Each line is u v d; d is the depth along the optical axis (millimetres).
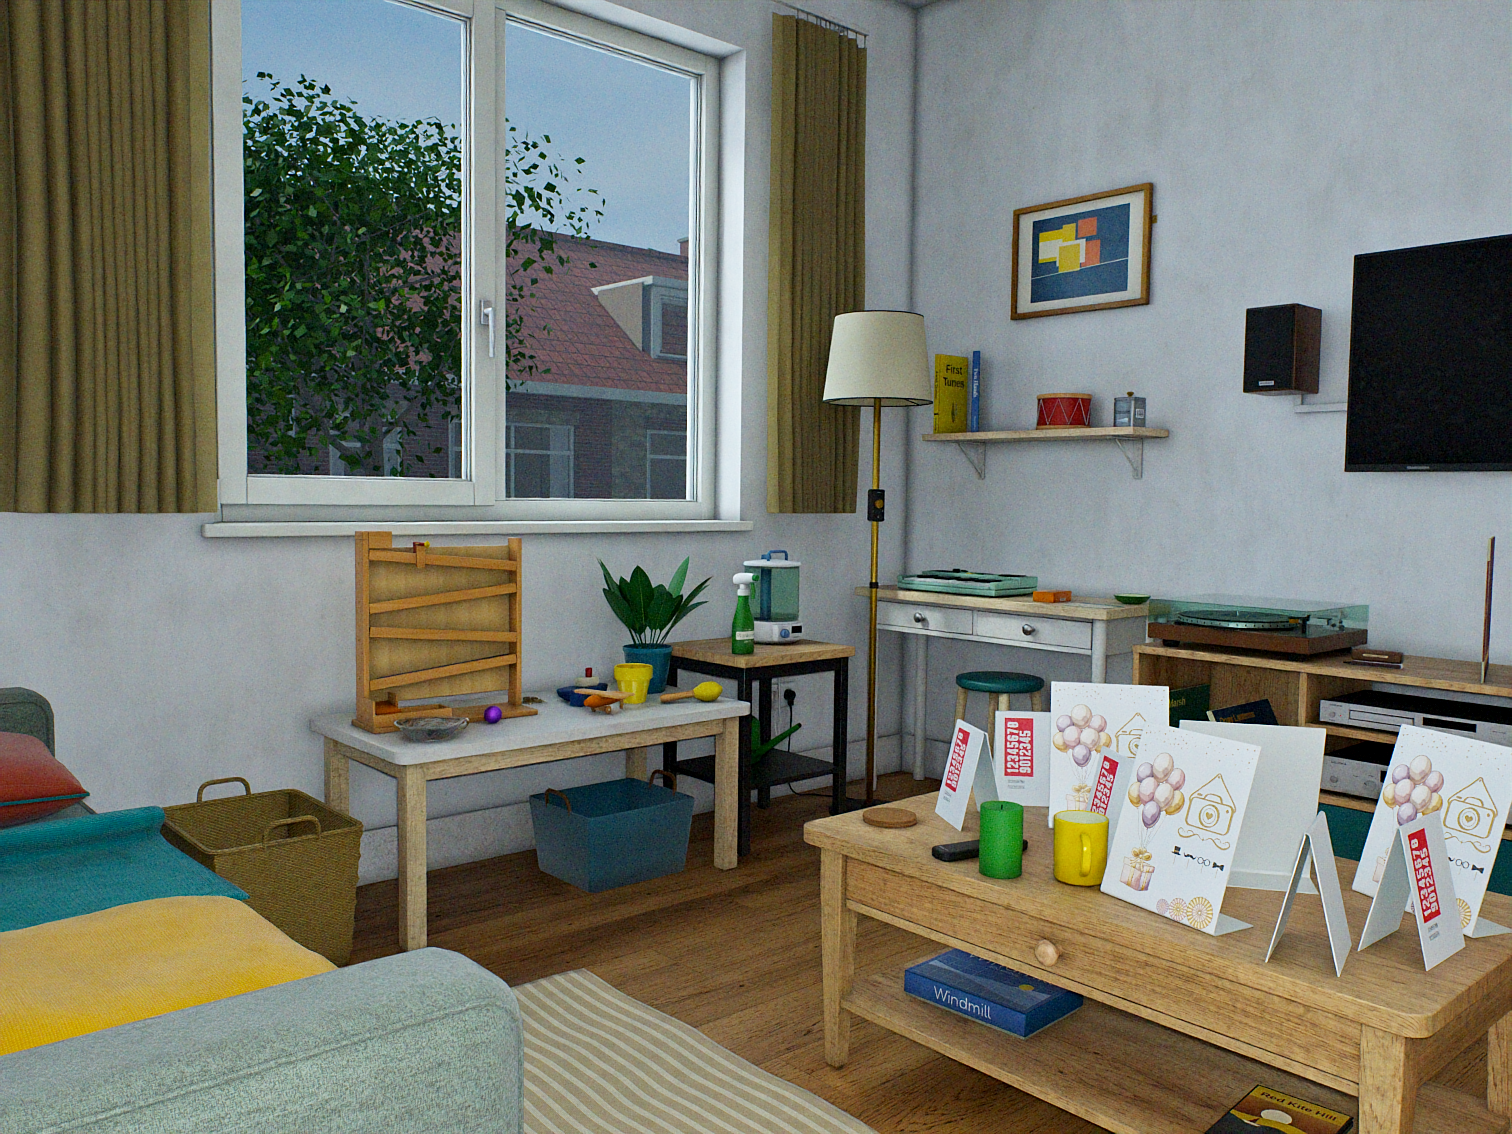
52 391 2449
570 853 3057
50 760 2034
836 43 3845
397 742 2646
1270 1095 1747
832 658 3537
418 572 2896
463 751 2635
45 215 2411
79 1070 836
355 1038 921
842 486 3958
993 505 4084
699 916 2862
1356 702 2847
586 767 3504
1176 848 1678
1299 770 1786
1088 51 3754
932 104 4227
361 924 2778
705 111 3818
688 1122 1912
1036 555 3959
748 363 3832
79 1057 854
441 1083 956
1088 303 3771
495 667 3042
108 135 2472
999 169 4021
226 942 1200
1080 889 1777
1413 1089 1419
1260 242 3365
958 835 2052
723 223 3858
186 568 2741
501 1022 1002
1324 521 3257
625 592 3295
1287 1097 1741
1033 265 3920
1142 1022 2017
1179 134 3536
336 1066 905
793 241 3780
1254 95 3364
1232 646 3029
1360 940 1587
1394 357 3042
